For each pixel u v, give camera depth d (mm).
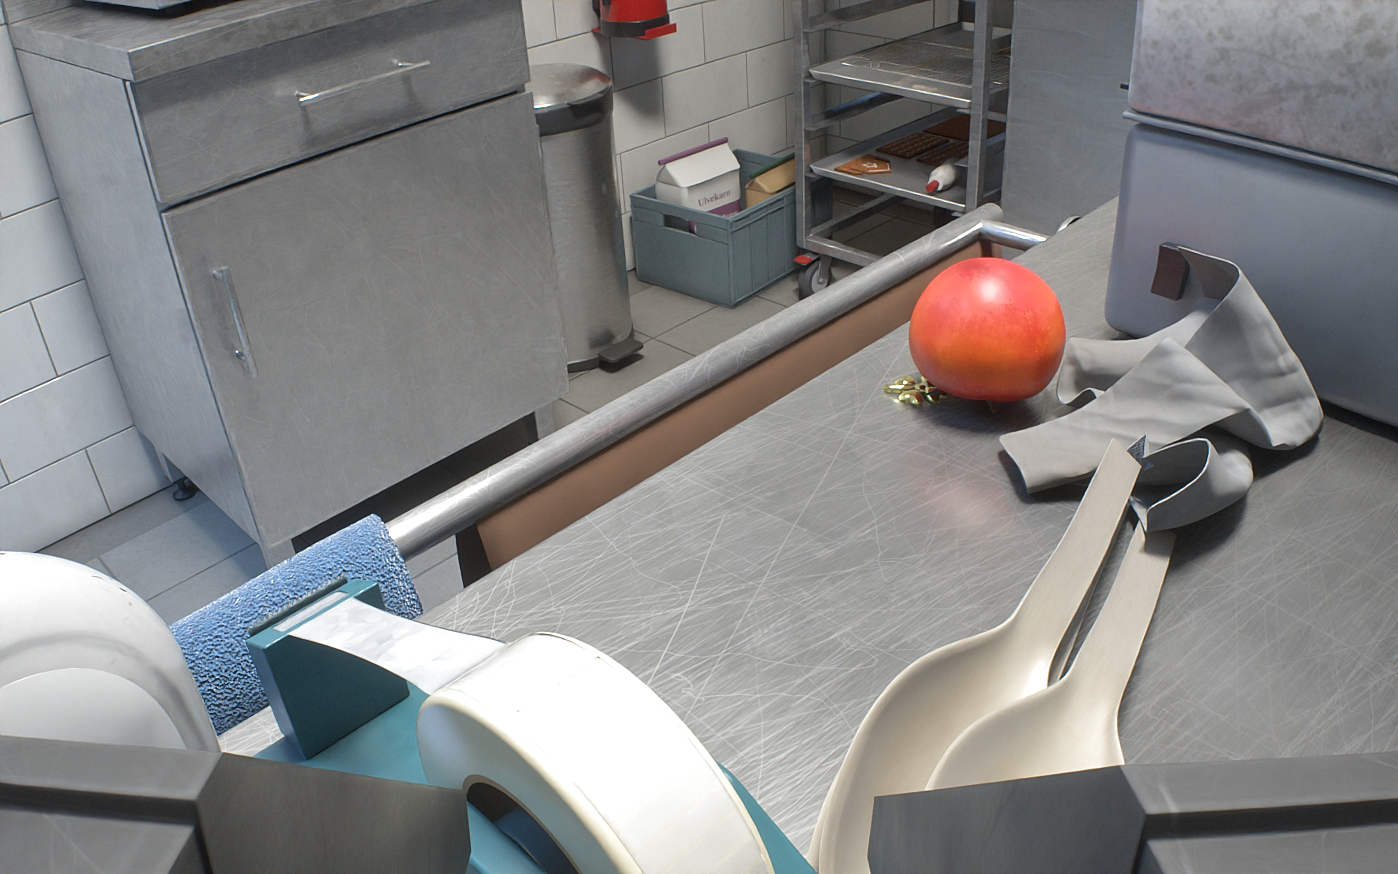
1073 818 75
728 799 164
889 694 235
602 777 159
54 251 1756
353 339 1595
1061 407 404
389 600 379
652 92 2584
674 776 162
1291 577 315
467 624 327
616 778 160
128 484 2008
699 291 2570
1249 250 382
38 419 1837
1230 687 281
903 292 560
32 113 1648
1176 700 280
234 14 1304
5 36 1570
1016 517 351
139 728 189
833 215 2969
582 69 2139
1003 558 334
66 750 67
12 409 1797
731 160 2572
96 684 180
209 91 1307
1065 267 506
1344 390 376
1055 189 1913
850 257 2389
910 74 2178
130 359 1778
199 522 1963
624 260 2322
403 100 1507
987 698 255
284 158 1413
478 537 441
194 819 64
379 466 1711
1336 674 281
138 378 1789
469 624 327
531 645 184
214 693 342
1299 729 266
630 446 455
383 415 1682
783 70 2874
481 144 1627
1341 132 339
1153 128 393
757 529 356
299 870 82
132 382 1837
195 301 1398
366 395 1647
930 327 390
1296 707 273
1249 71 353
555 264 2192
